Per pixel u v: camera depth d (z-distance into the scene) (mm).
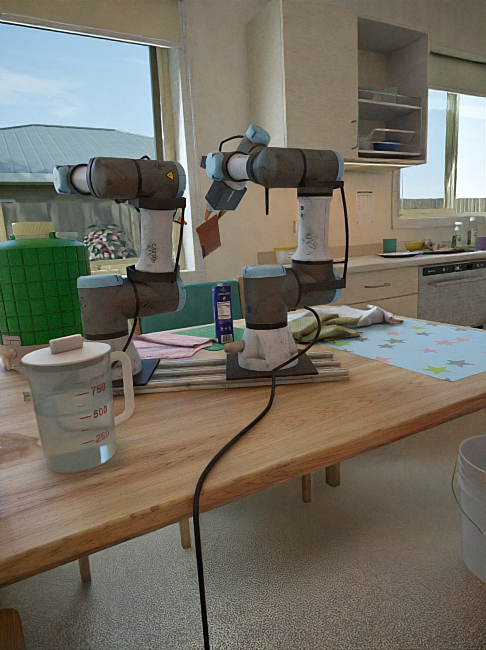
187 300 1865
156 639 1171
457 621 1173
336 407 733
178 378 921
